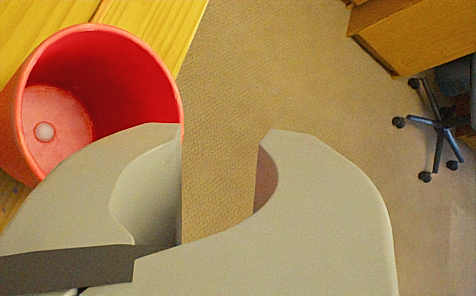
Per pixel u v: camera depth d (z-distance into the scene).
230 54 1.671
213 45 1.628
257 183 0.127
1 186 0.295
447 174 2.518
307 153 0.119
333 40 2.103
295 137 0.137
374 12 2.075
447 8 1.844
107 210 0.082
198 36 1.592
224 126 1.580
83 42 0.256
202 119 1.526
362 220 0.084
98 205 0.084
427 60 2.137
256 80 1.728
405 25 1.985
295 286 0.067
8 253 0.070
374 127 2.163
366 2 2.173
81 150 0.108
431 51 2.079
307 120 1.866
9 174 0.283
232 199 1.534
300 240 0.077
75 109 0.324
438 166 2.274
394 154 2.223
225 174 1.538
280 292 0.066
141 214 0.112
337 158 0.117
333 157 0.117
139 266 0.069
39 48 0.220
